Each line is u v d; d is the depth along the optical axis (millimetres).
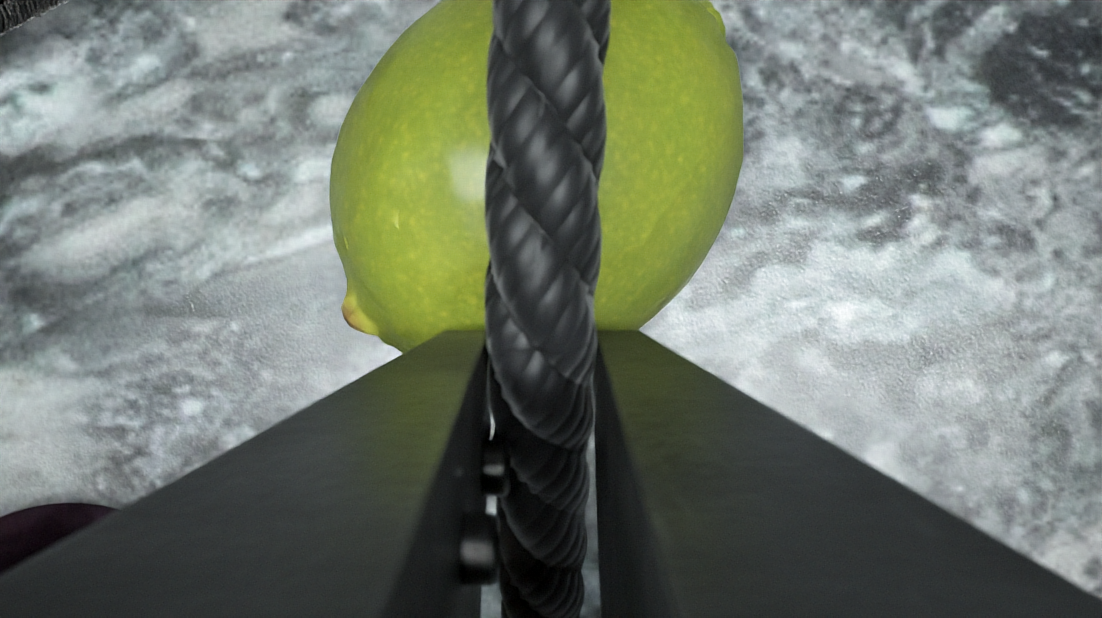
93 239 170
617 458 66
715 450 57
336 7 169
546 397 88
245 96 169
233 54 169
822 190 164
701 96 112
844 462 54
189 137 169
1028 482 161
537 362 86
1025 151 162
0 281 171
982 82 163
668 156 109
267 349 168
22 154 171
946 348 162
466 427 72
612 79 106
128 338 169
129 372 169
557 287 82
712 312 164
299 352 168
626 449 59
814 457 55
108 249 170
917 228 163
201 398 168
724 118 116
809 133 164
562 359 86
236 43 169
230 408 168
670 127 109
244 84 169
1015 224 162
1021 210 162
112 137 170
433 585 51
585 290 85
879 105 164
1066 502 161
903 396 162
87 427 169
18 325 170
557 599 111
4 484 170
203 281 169
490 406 95
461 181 104
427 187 106
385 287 113
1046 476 161
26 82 171
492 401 94
